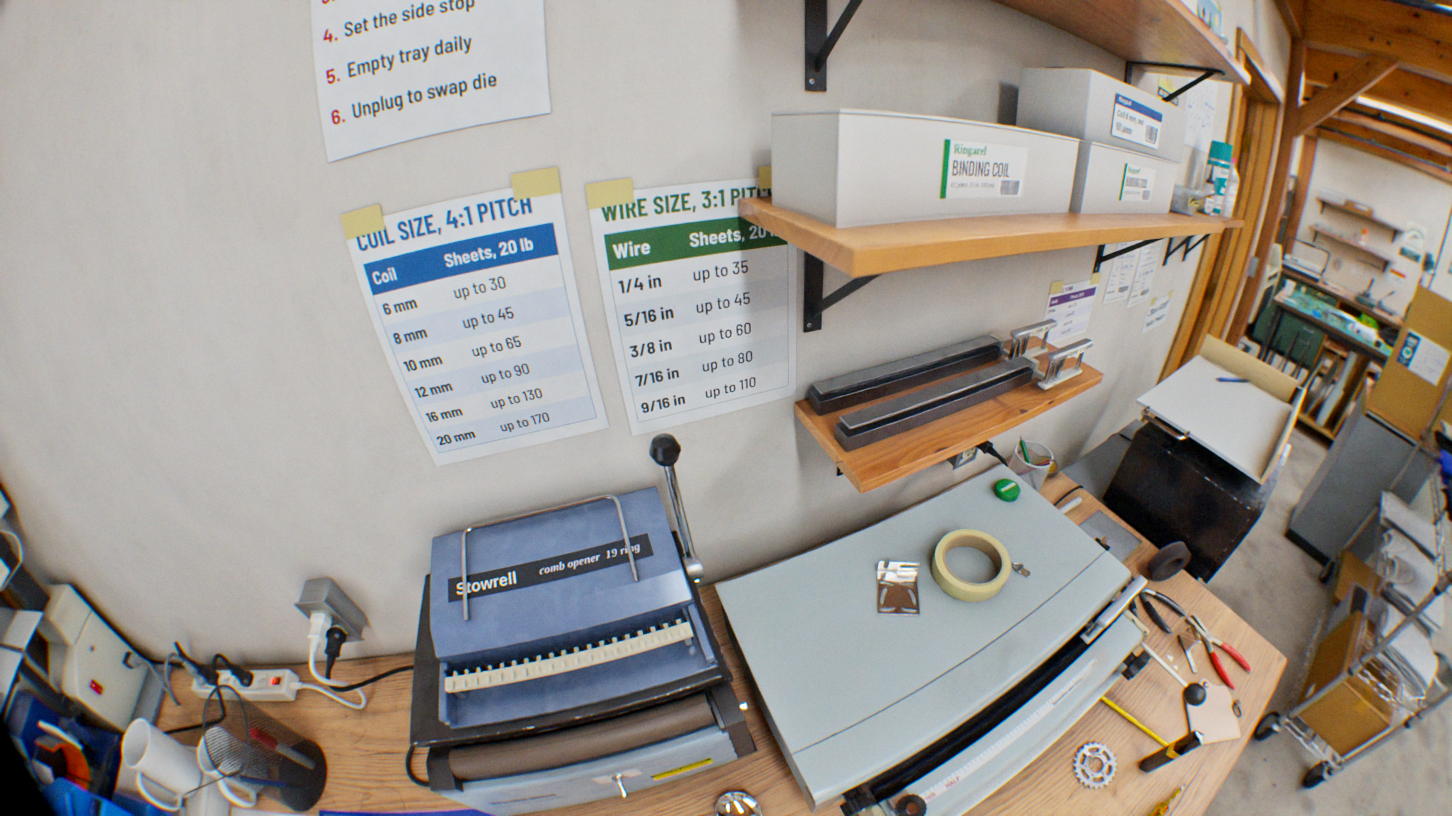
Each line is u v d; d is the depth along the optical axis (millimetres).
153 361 196
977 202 372
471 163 321
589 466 506
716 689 392
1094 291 832
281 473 322
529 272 385
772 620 461
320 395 324
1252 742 694
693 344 495
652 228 420
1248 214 1412
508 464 457
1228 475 598
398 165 290
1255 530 1505
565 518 483
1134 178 474
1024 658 391
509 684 348
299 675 380
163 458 221
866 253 273
